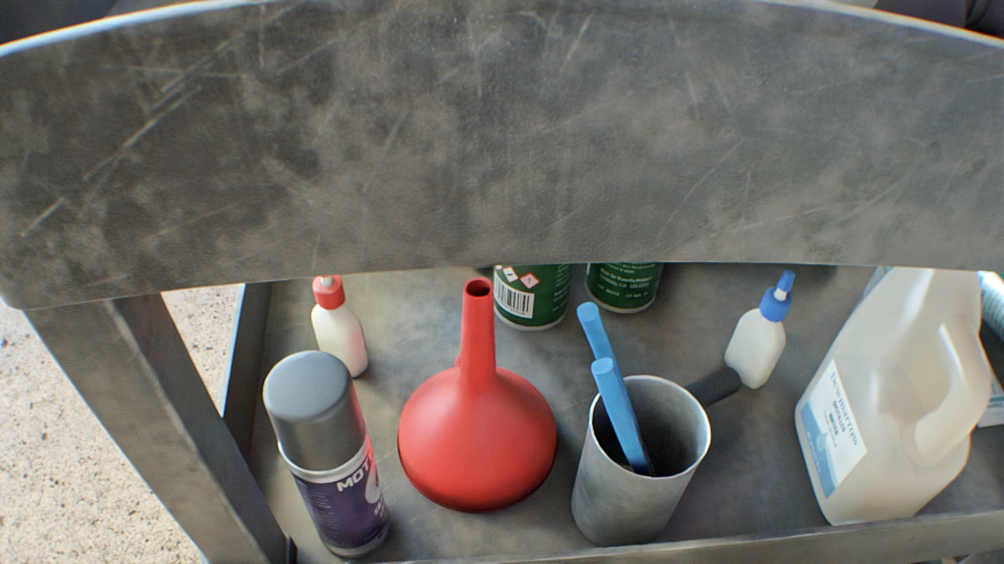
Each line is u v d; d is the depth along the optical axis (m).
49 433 1.123
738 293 0.633
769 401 0.568
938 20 0.167
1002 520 0.469
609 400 0.349
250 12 0.138
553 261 0.220
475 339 0.425
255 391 0.559
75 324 0.229
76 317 0.226
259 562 0.418
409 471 0.517
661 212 0.205
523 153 0.184
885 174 0.192
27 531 1.023
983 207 0.202
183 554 1.014
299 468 0.388
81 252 0.194
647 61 0.160
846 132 0.179
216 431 0.338
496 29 0.151
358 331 0.533
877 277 0.542
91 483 1.073
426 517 0.509
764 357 0.537
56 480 1.074
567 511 0.513
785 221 0.209
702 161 0.188
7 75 0.138
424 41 0.152
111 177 0.173
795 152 0.185
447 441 0.488
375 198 0.193
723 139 0.182
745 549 0.450
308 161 0.179
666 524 0.508
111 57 0.142
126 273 0.205
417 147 0.179
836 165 0.189
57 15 0.229
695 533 0.505
